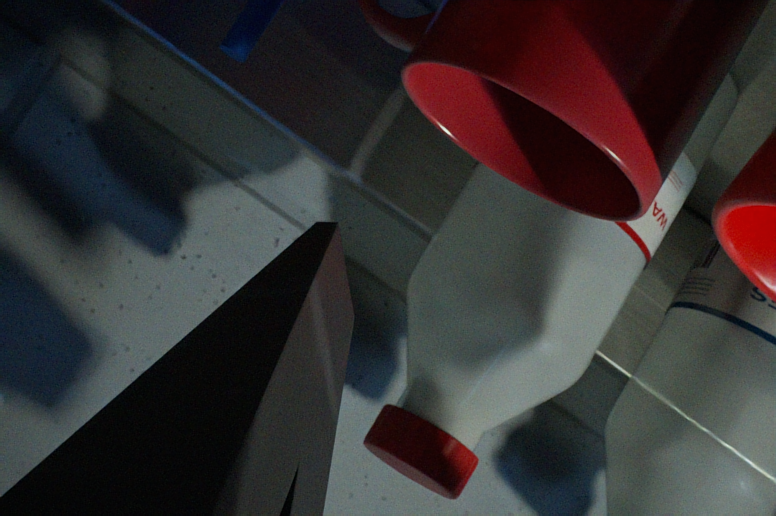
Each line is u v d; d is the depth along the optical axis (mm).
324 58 741
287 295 116
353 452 763
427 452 616
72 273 722
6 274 712
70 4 723
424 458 615
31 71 717
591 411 803
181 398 105
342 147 744
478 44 487
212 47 725
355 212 765
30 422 715
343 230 763
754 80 643
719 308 656
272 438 108
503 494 787
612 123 482
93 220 725
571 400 800
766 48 614
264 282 117
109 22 728
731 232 498
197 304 740
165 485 98
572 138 555
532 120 558
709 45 499
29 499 97
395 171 752
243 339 111
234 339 111
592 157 551
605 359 786
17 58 715
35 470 99
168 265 736
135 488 98
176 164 737
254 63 731
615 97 482
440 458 616
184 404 105
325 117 741
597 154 550
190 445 101
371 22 541
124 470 99
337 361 126
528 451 792
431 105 542
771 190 452
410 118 755
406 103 754
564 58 480
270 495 108
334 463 760
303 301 115
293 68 737
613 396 807
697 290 668
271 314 113
